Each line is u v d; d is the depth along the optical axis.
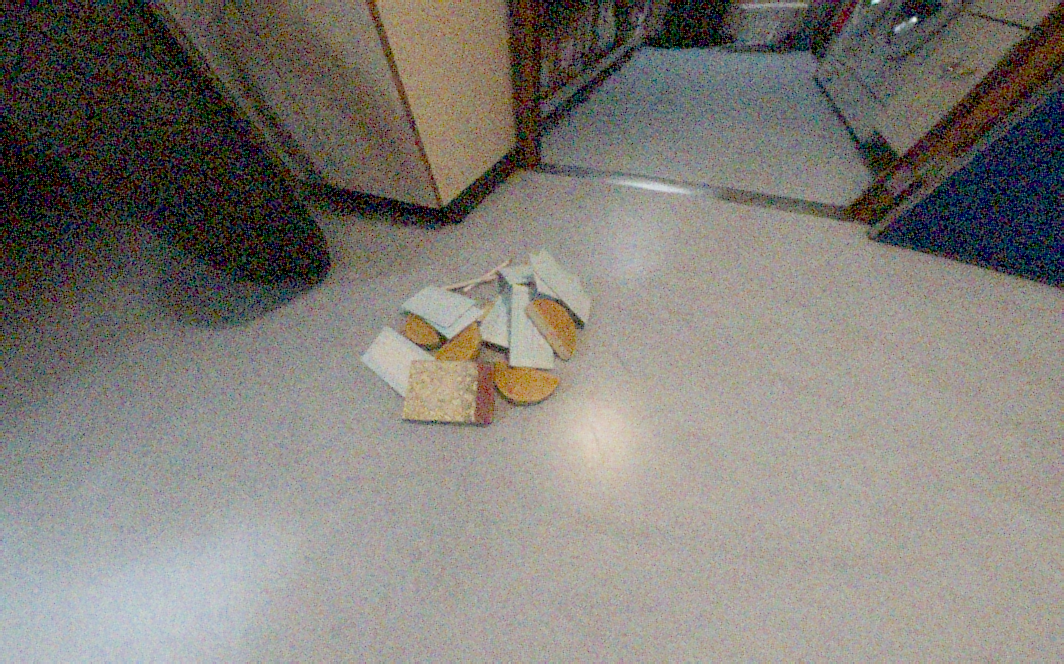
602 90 1.575
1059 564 0.274
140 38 0.304
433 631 0.299
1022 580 0.272
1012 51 0.412
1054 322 0.453
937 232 0.545
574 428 0.422
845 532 0.317
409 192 0.712
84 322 0.694
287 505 0.389
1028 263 0.497
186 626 0.313
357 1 0.397
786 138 0.991
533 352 0.476
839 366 0.443
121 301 0.735
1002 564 0.282
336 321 0.607
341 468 0.414
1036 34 0.388
